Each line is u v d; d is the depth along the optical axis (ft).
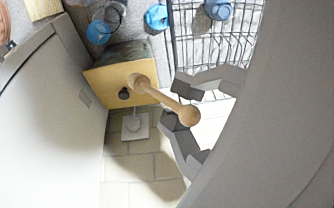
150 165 1.074
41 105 0.518
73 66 0.821
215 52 1.237
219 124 1.204
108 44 1.061
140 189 0.960
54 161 0.537
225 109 1.291
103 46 1.067
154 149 1.157
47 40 0.565
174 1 0.828
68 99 0.747
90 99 1.019
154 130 1.269
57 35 0.638
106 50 0.975
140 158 1.121
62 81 0.700
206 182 0.167
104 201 0.913
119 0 0.773
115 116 1.436
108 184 1.004
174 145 0.257
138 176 1.028
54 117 0.604
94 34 0.902
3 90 0.310
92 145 0.940
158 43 1.122
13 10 0.516
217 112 1.286
